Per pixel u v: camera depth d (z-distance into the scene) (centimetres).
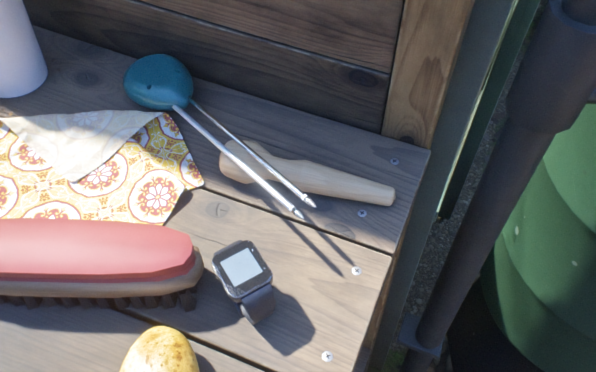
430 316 81.2
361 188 50.8
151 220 50.9
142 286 42.7
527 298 89.5
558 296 82.6
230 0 52.8
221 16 54.8
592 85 43.0
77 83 61.4
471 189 158.3
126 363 39.3
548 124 45.9
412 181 53.9
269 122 58.4
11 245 42.1
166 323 45.5
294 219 51.6
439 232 149.9
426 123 54.0
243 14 53.5
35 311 46.1
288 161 51.8
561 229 75.7
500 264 95.4
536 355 96.0
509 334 99.4
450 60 47.6
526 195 83.9
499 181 54.1
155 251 41.7
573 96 43.3
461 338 124.5
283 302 46.5
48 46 64.8
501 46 104.9
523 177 52.8
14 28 54.6
